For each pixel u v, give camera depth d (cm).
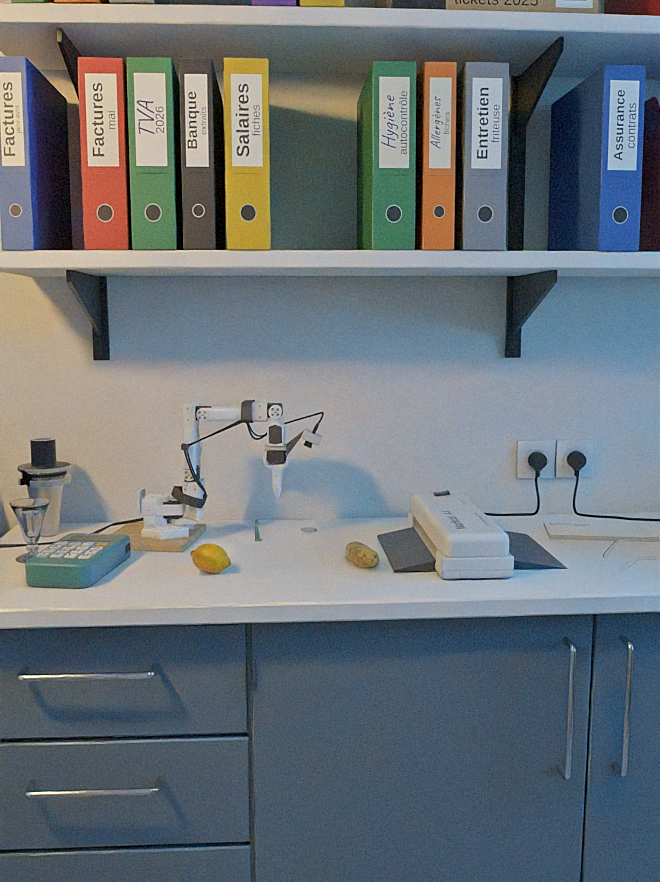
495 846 141.4
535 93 162.3
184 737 136.1
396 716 136.9
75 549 143.6
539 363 183.6
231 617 128.9
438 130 146.2
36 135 146.3
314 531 172.3
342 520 182.0
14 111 141.2
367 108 152.6
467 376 182.9
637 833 142.8
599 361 184.4
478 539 138.7
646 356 184.9
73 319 175.9
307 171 174.8
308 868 139.7
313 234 176.7
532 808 140.8
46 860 136.8
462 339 181.8
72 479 180.6
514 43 152.2
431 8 145.0
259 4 141.6
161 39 149.4
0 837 135.7
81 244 173.9
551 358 183.6
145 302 176.4
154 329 177.3
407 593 133.4
